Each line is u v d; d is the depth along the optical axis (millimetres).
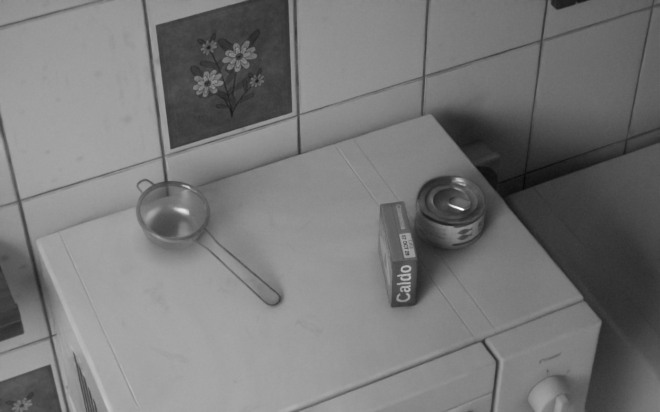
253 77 1317
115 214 1303
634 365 1388
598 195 1555
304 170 1349
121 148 1299
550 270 1241
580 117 1588
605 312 1419
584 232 1510
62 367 1461
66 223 1330
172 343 1179
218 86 1304
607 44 1525
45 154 1262
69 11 1173
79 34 1193
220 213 1303
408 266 1173
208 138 1342
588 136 1618
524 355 1174
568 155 1625
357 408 1125
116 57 1227
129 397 1134
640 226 1516
